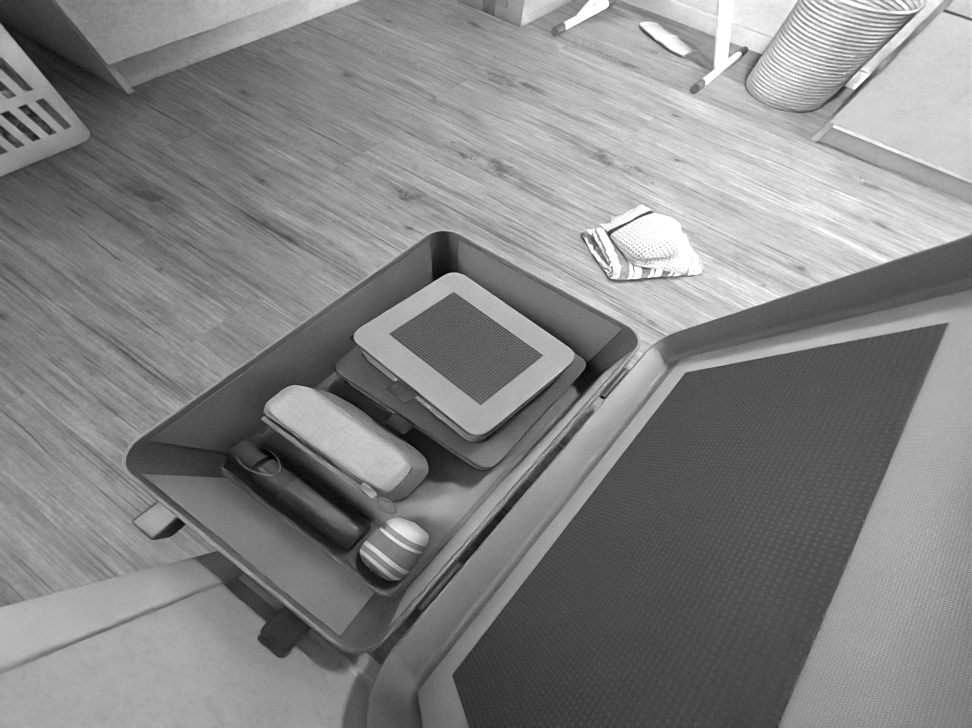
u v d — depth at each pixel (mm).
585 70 1082
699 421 339
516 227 811
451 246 588
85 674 256
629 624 228
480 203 833
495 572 373
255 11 954
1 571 495
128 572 504
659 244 709
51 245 710
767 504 226
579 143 944
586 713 202
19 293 663
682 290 771
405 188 836
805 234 864
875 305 300
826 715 139
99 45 802
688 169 931
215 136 863
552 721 213
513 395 464
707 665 180
